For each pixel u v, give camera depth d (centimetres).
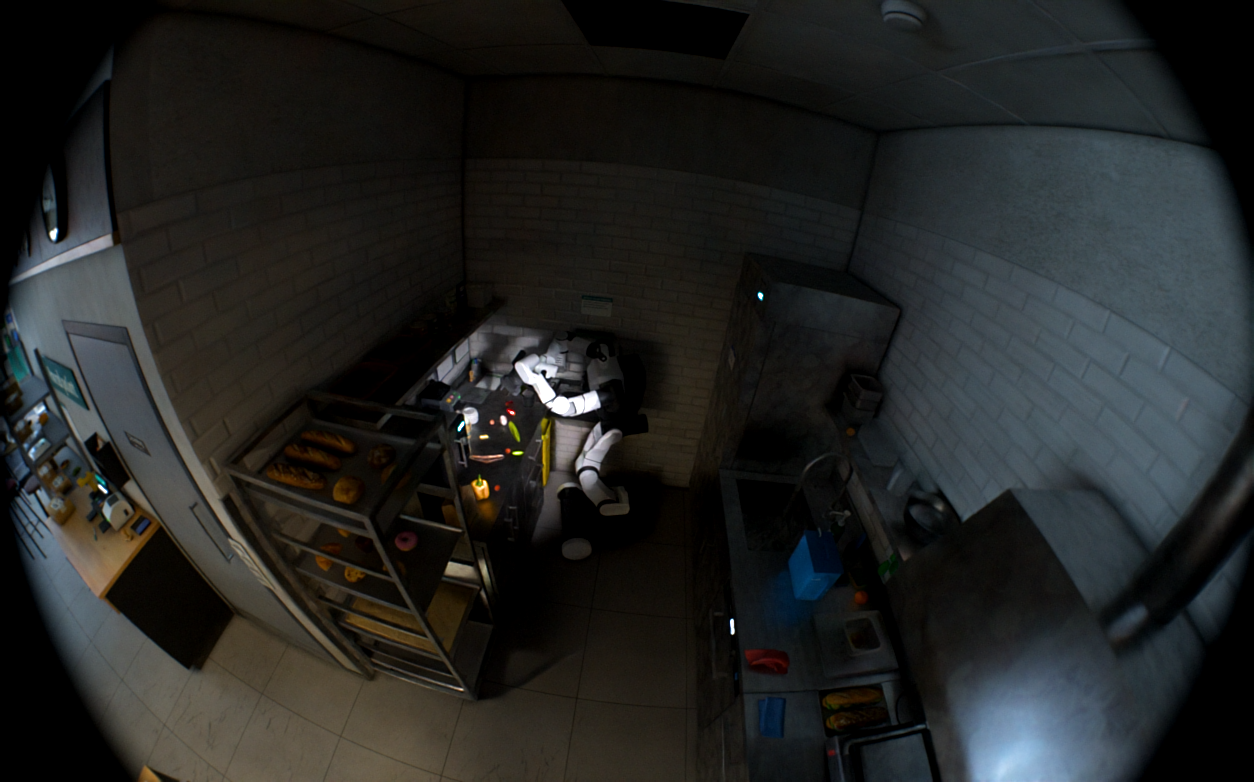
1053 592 41.2
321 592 131.9
